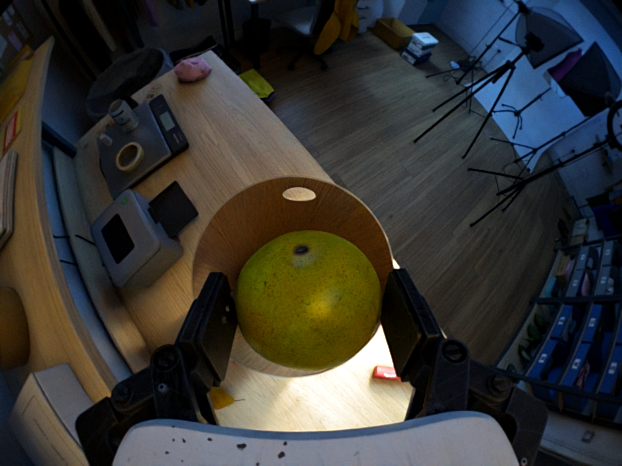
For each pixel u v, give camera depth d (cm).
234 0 130.9
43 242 14.1
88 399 12.2
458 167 184.7
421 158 179.7
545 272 185.5
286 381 57.8
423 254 165.8
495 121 209.1
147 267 47.3
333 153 169.2
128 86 93.5
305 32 135.6
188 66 62.1
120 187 55.4
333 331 8.2
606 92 54.3
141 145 58.1
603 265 107.5
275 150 67.7
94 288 45.0
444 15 210.1
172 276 58.3
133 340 49.0
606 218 132.1
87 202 57.0
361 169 170.0
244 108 68.9
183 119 65.8
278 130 68.9
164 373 5.7
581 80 74.6
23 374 10.5
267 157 67.0
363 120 178.3
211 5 123.6
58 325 13.2
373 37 204.7
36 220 14.1
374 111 181.7
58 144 47.7
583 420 56.2
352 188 166.5
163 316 56.1
